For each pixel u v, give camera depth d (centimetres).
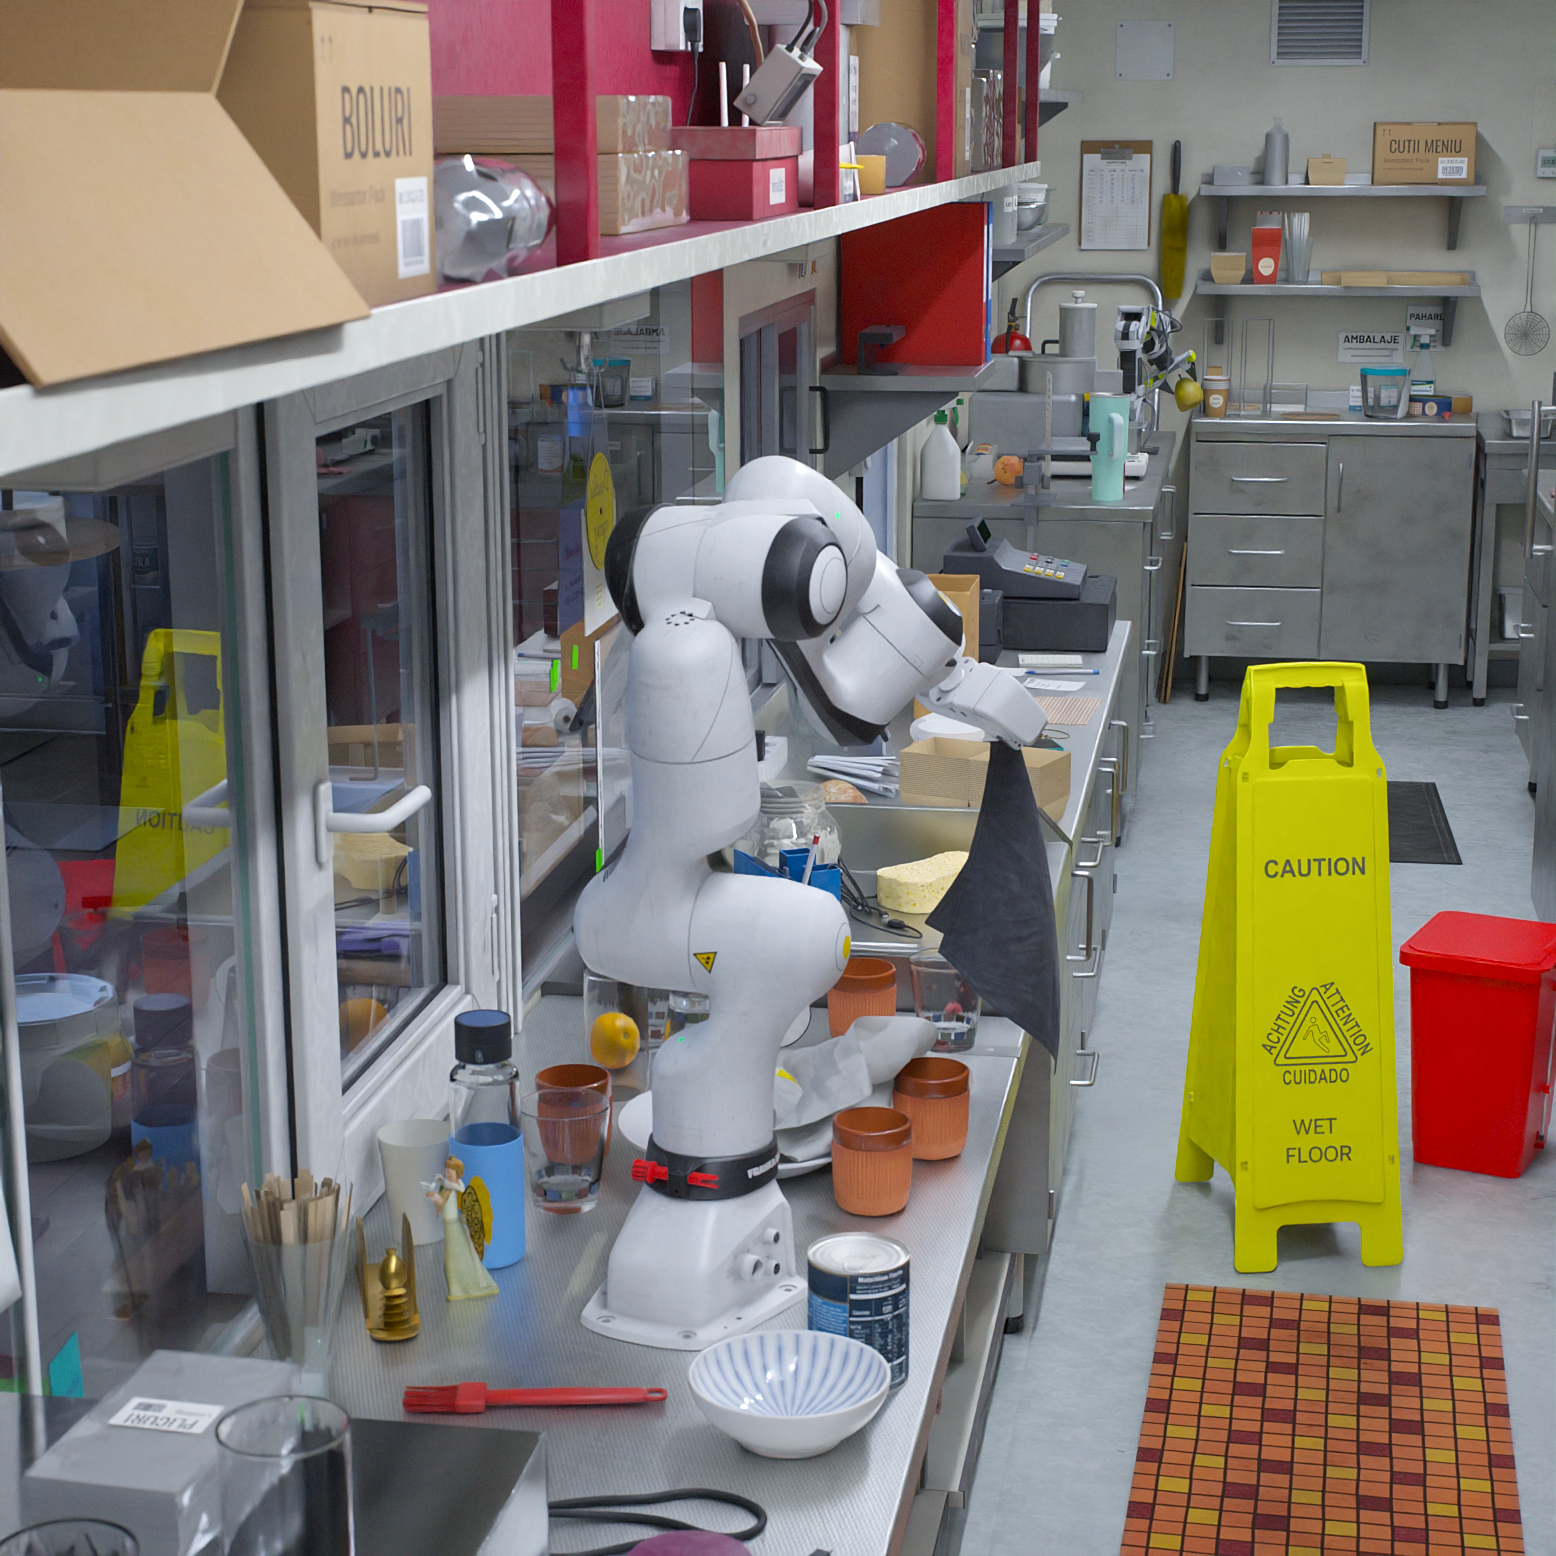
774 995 248.0
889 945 371.1
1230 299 904.4
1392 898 672.8
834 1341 236.3
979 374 550.8
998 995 303.7
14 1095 197.6
